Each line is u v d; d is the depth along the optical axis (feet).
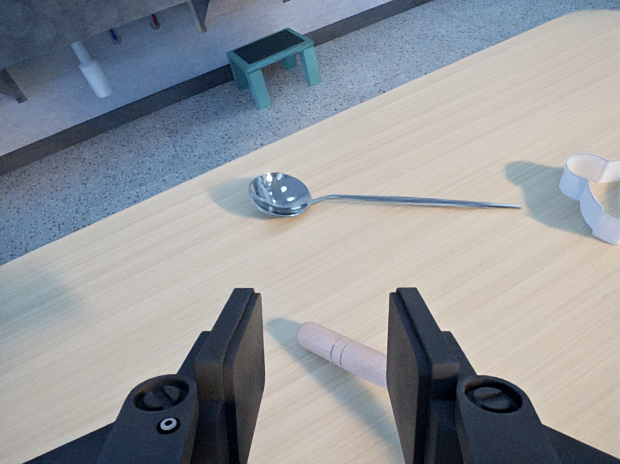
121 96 6.287
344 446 0.711
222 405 0.256
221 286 0.995
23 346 0.975
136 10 4.453
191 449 0.212
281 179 1.159
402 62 6.310
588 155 0.985
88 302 1.033
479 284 0.878
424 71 6.020
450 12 7.235
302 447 0.721
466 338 0.803
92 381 0.880
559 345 0.762
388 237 1.008
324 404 0.765
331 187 1.165
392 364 0.355
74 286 1.079
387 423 0.724
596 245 0.891
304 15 6.821
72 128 6.205
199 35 6.266
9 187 5.866
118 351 0.920
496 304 0.840
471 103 1.322
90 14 4.282
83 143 6.339
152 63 6.203
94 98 6.127
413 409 0.270
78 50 4.848
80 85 5.933
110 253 1.140
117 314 0.992
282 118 5.816
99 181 5.556
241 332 0.296
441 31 6.795
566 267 0.868
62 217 5.161
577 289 0.830
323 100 5.952
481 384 0.246
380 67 6.320
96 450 0.216
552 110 1.228
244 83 6.539
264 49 5.979
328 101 5.911
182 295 0.997
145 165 5.620
